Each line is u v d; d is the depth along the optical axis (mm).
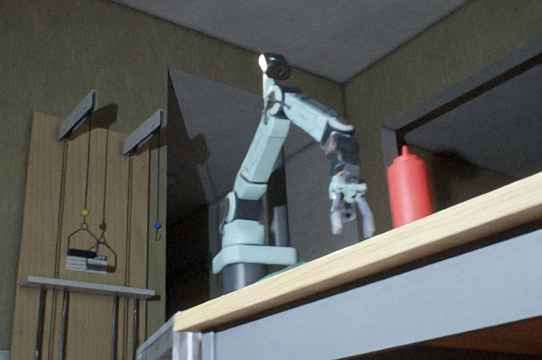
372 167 4429
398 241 707
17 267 3037
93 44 3697
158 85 3865
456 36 4057
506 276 637
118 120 3624
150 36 3955
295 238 4945
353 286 802
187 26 4139
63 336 2933
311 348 841
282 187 1647
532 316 608
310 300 860
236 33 4230
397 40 4380
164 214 3592
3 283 2976
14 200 3135
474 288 664
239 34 4241
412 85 4278
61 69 3524
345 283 814
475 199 638
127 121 3656
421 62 4253
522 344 1345
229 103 4393
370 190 4402
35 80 3412
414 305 721
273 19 4114
